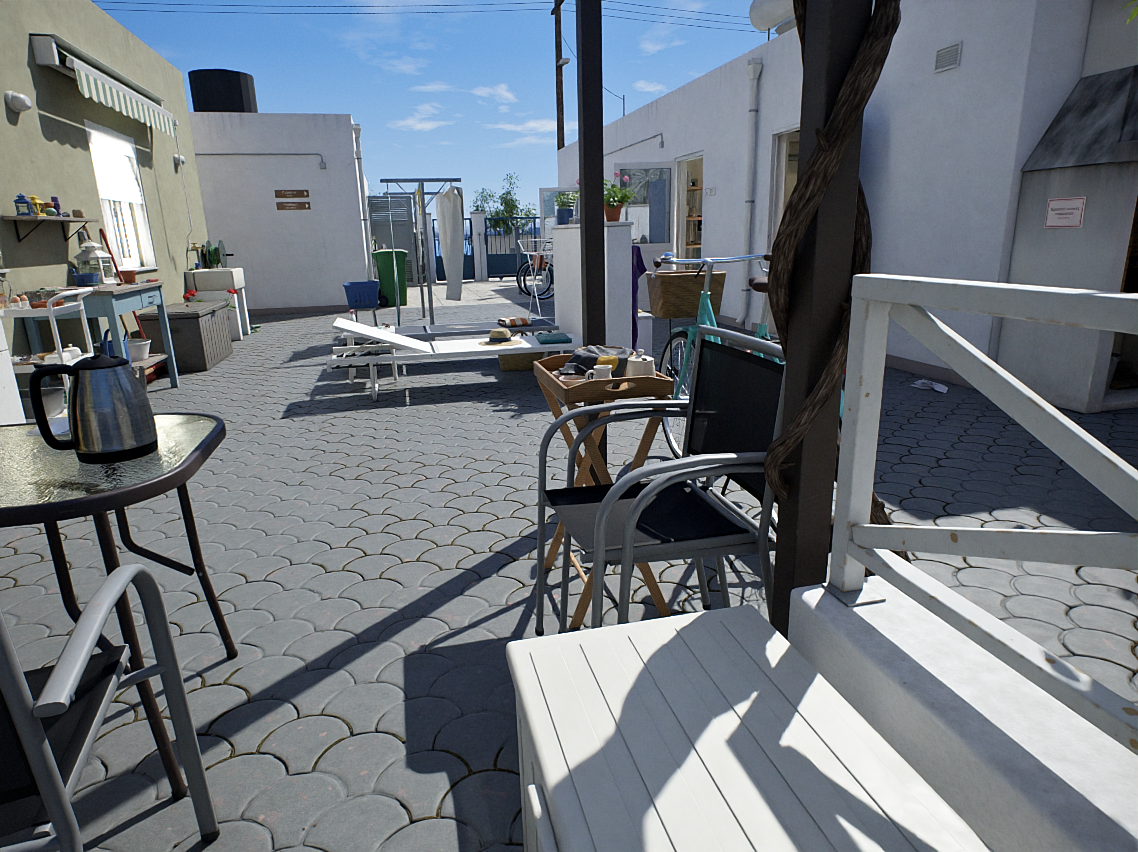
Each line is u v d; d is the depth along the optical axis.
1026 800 0.849
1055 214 4.393
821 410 1.316
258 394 5.492
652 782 0.877
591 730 0.972
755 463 1.510
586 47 2.597
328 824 1.443
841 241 1.282
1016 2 4.453
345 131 10.953
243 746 1.672
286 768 1.607
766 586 1.634
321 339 8.402
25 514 1.236
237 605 2.320
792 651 1.146
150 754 1.654
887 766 0.897
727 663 1.113
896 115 5.577
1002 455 3.606
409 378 5.957
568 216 6.797
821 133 1.174
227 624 2.206
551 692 1.054
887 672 1.092
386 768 1.594
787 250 1.292
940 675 1.076
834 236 1.276
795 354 1.368
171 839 1.417
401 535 2.830
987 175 4.784
